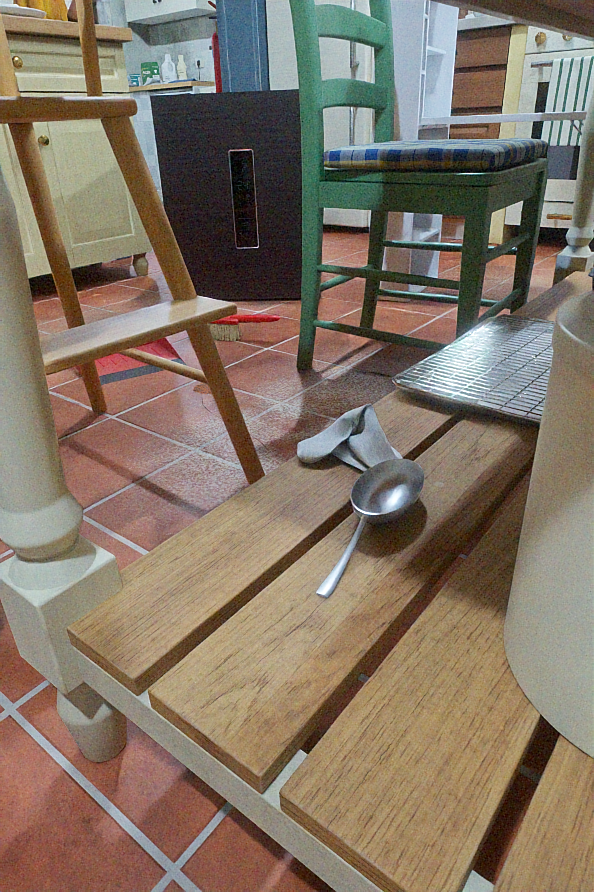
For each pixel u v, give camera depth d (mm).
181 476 1043
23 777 565
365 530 566
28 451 413
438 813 333
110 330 735
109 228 2271
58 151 2042
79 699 527
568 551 330
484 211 1052
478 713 388
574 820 328
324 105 1219
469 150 1046
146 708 428
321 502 610
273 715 392
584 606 328
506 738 372
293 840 361
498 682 409
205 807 534
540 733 586
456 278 2249
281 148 1819
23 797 548
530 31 2397
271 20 2989
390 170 1159
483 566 515
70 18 1994
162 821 524
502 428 740
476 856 322
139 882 483
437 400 802
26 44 1868
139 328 738
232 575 516
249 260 1984
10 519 437
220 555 540
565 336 310
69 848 507
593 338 292
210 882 481
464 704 395
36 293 2274
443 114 1997
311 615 471
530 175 1253
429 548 539
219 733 382
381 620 463
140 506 964
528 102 2495
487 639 443
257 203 1898
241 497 623
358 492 589
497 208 1126
